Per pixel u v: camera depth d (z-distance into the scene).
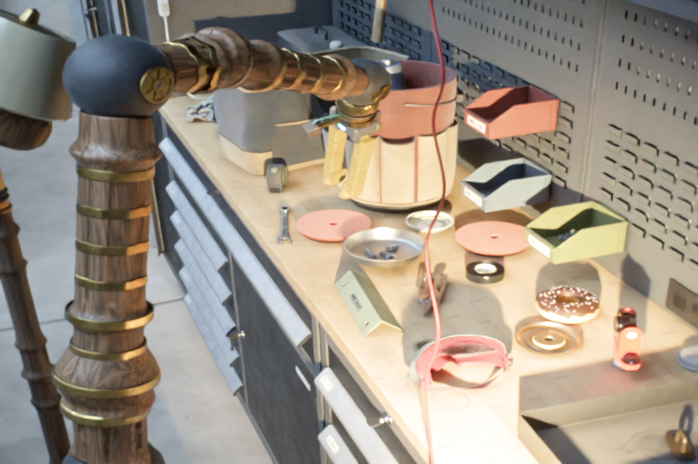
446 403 1.525
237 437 2.800
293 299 2.011
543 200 2.028
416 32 2.441
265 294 2.123
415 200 2.133
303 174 2.382
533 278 1.882
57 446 1.611
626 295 1.815
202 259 2.827
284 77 1.459
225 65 1.315
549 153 2.000
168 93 1.222
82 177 1.248
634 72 1.678
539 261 1.945
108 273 1.282
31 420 2.895
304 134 2.352
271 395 2.456
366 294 1.783
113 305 1.300
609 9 1.701
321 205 2.214
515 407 1.511
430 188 2.124
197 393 3.000
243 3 2.879
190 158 2.717
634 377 1.577
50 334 3.332
